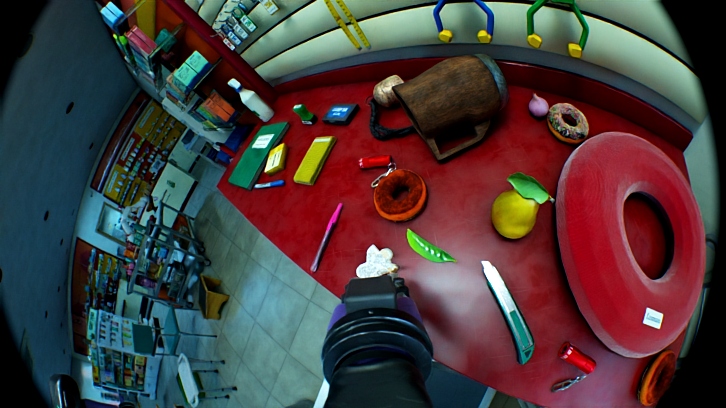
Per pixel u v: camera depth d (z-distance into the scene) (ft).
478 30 0.869
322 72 2.148
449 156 1.131
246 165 2.267
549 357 0.452
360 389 0.227
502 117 1.045
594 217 0.436
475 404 1.525
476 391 1.624
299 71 2.332
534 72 0.869
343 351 0.312
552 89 0.863
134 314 9.988
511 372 0.517
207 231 8.576
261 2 1.206
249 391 3.829
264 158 2.092
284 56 2.038
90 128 5.640
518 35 0.722
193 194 12.553
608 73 0.435
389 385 0.223
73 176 5.433
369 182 1.336
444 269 0.891
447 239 0.946
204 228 8.924
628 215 0.419
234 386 4.093
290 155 1.963
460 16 0.849
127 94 9.142
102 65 3.459
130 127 11.047
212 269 6.994
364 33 1.351
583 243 0.450
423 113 0.958
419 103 0.945
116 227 16.553
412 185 1.048
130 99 10.152
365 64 1.743
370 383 0.233
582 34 0.360
